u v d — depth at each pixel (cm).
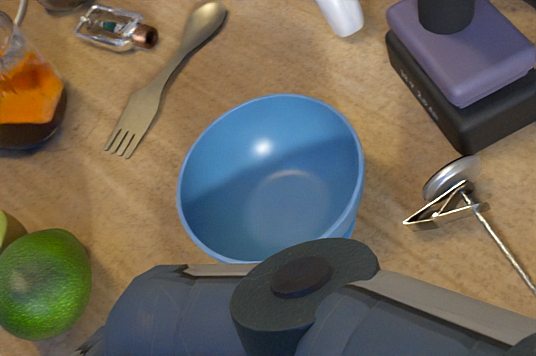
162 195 53.6
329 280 6.0
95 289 49.9
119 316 6.9
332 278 6.0
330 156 49.3
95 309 48.9
